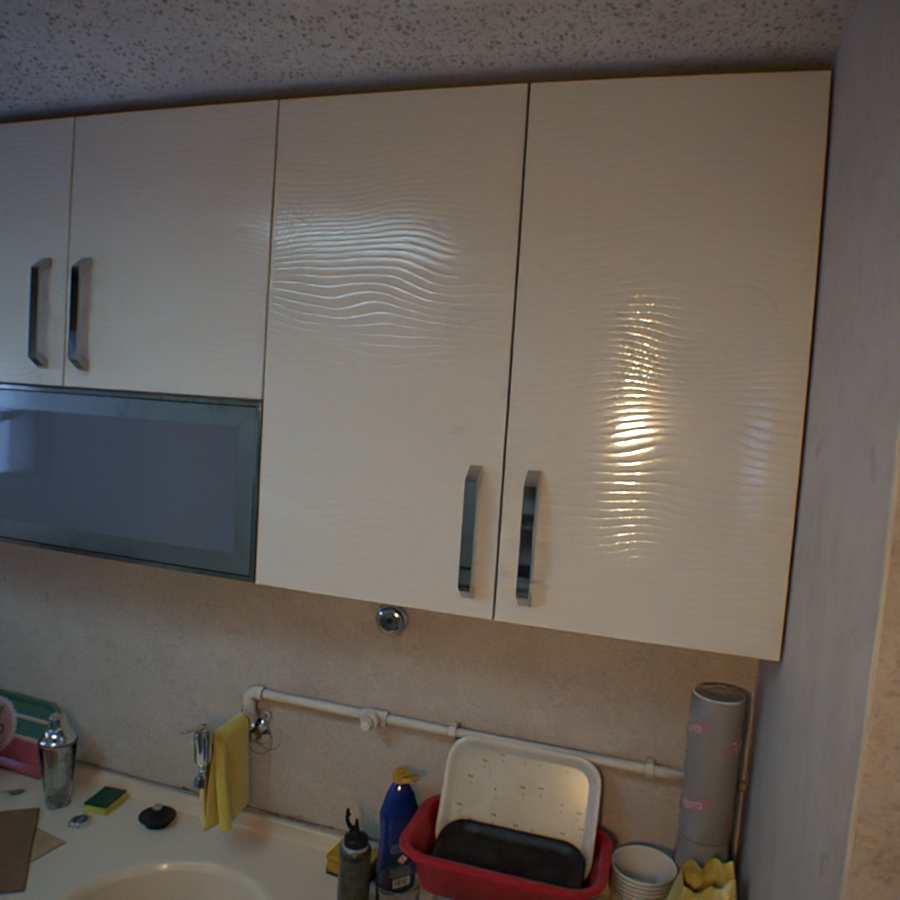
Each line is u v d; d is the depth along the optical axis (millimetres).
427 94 1170
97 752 1770
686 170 1062
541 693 1439
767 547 1055
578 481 1130
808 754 827
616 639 1392
